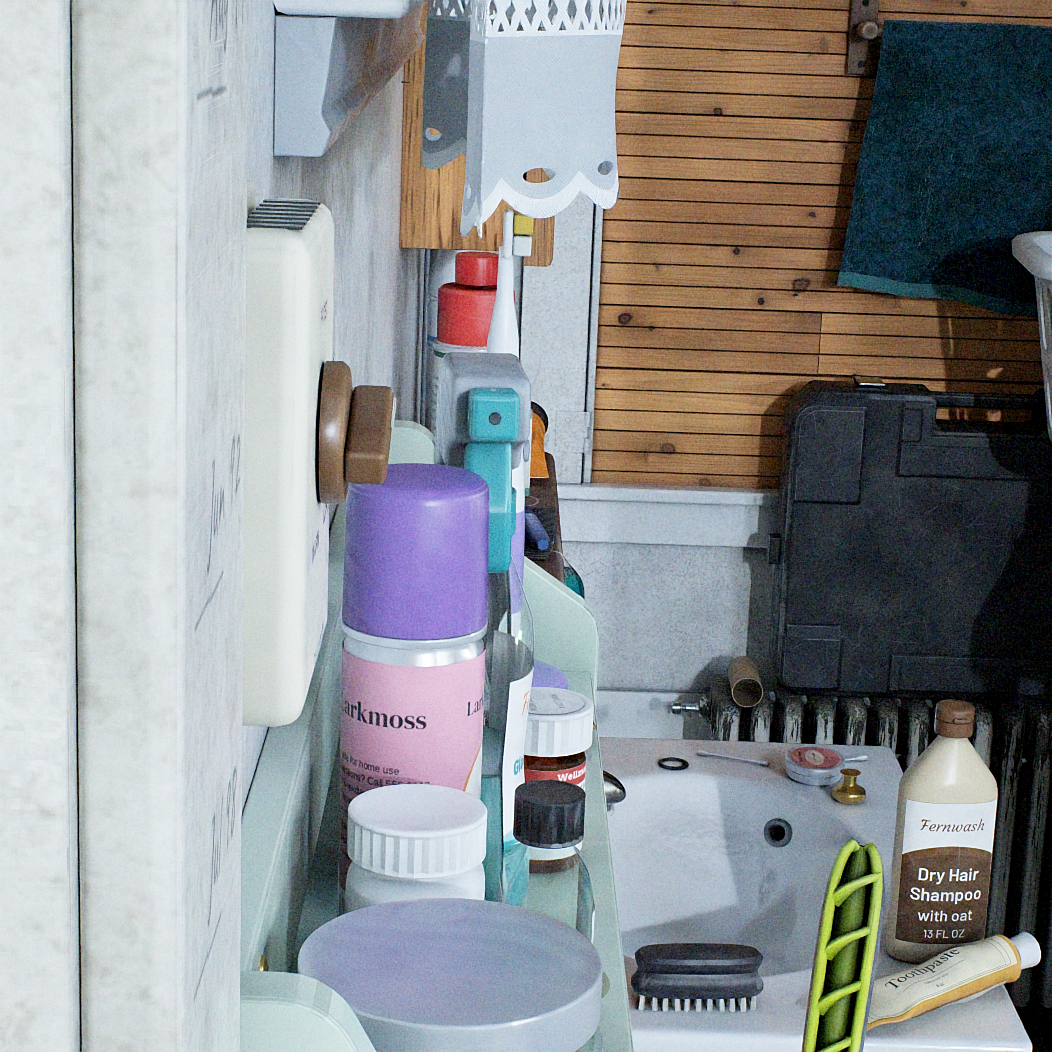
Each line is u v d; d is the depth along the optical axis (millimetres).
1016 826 3373
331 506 1085
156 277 402
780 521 3280
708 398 3343
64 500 407
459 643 774
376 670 774
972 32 3147
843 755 2299
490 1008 605
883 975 1804
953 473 3211
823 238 3288
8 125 391
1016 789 3281
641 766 2246
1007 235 3212
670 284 3303
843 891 1321
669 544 3378
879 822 2124
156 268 402
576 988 617
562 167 795
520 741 882
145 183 398
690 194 3272
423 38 1686
